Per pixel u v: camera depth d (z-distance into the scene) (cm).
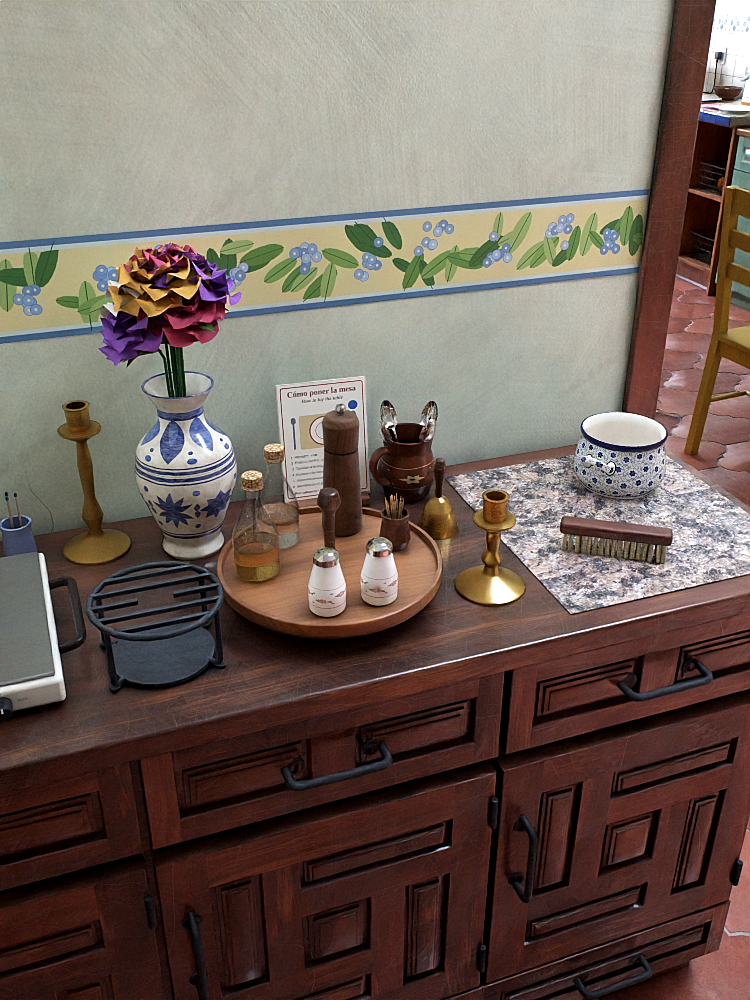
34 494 141.8
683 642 132.4
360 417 147.6
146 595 129.5
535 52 138.2
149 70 122.3
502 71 137.7
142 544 140.5
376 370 151.9
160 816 114.3
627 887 153.7
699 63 145.8
